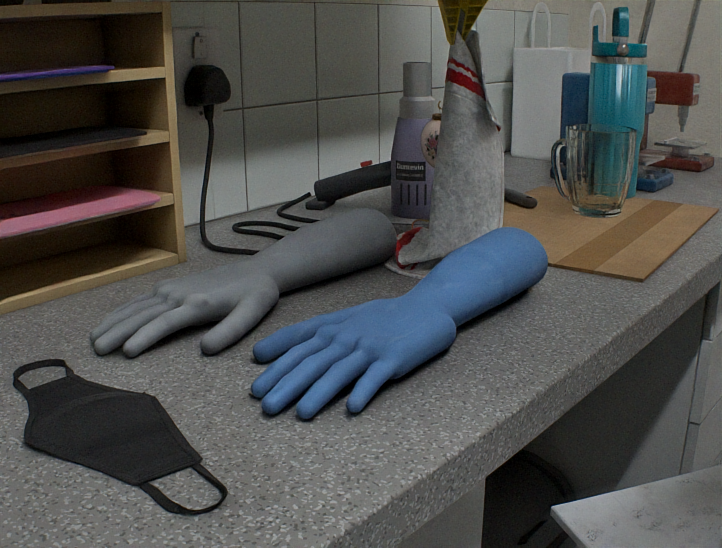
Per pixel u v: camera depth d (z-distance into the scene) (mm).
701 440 1198
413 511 464
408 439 508
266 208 1177
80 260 880
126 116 906
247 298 696
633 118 1145
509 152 1686
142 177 912
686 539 689
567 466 1345
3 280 811
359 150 1312
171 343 670
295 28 1149
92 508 430
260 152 1144
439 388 580
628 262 867
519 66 1571
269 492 449
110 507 431
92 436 494
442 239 823
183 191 1051
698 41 1632
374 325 614
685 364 1158
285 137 1177
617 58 1120
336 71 1234
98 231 949
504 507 1216
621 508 745
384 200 1219
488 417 534
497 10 1559
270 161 1163
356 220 841
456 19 787
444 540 586
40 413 539
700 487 772
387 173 1110
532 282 758
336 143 1266
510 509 1217
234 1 1054
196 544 400
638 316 716
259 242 989
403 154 1076
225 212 1115
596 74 1150
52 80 736
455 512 591
